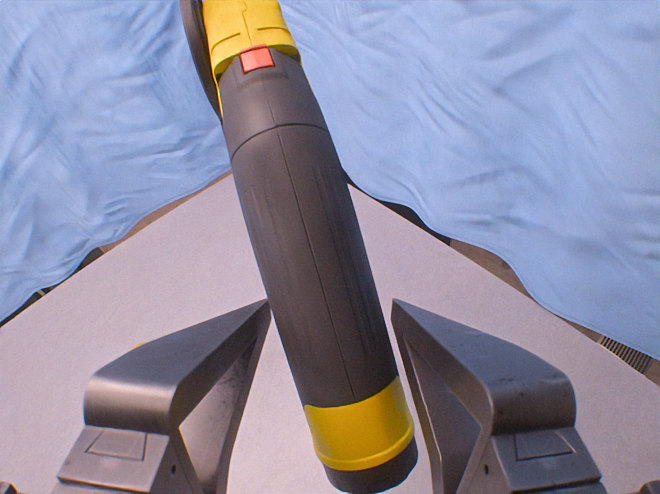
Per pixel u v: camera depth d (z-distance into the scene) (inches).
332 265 4.55
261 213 4.58
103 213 23.08
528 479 2.29
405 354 4.96
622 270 12.89
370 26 15.71
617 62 9.17
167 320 19.66
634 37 8.32
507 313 17.27
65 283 22.66
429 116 16.75
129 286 21.70
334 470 4.99
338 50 18.66
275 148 4.54
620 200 11.31
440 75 14.74
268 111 4.71
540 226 15.54
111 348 18.85
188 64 22.17
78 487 2.16
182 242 23.62
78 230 23.09
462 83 14.18
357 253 4.81
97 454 2.39
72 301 21.50
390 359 5.06
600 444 12.68
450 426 3.97
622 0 8.15
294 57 5.71
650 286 12.41
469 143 15.94
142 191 24.88
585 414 13.58
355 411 4.71
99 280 22.39
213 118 25.38
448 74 14.37
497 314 17.32
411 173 20.83
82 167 20.93
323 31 19.19
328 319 4.57
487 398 2.71
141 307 20.49
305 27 19.99
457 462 3.69
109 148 21.79
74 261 23.28
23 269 21.05
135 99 20.79
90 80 18.74
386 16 15.03
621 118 9.87
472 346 3.56
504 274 55.35
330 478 5.21
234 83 5.12
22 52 15.68
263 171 4.54
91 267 23.31
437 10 12.96
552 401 2.66
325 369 4.65
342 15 16.66
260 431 15.17
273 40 5.41
